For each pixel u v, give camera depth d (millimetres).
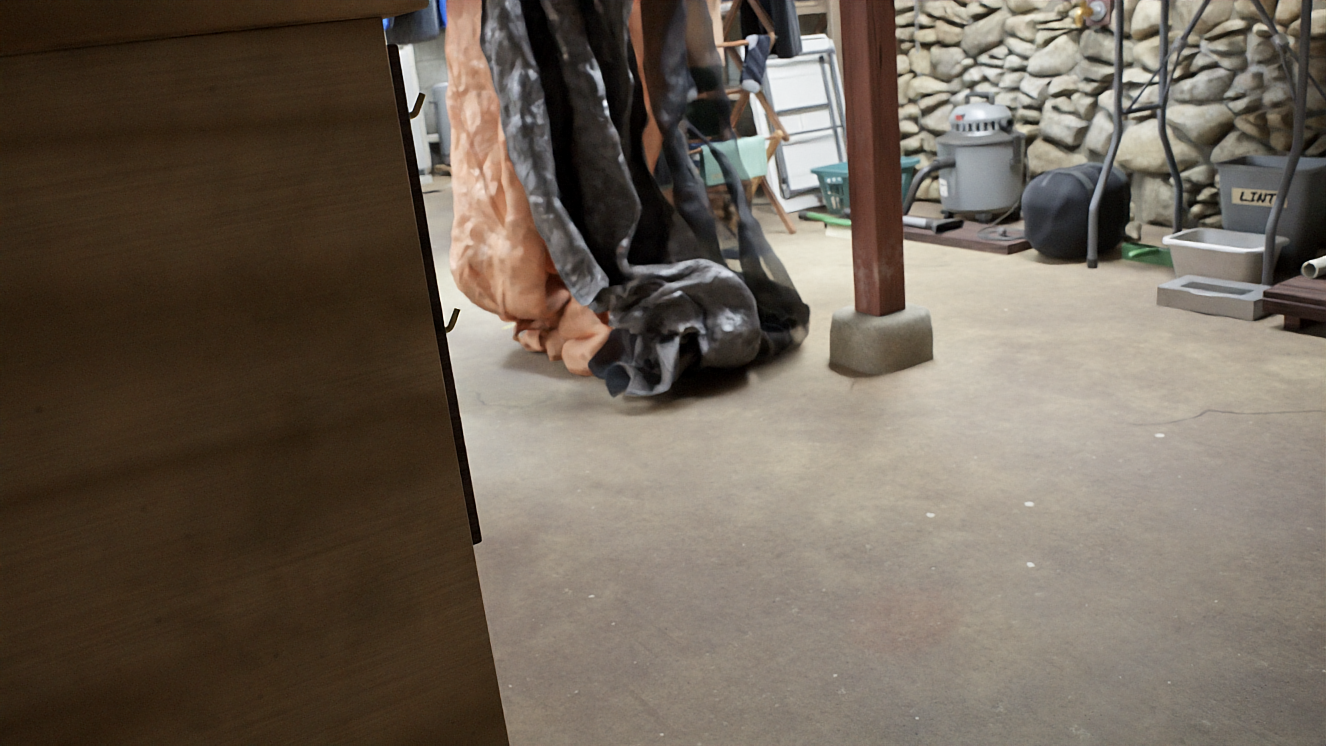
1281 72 3136
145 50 389
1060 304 2811
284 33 415
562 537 1783
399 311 465
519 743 1258
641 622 1495
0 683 408
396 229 457
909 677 1303
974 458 1914
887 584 1523
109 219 395
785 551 1653
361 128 439
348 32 428
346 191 441
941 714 1226
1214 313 2582
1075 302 2815
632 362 2463
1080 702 1217
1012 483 1798
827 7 4718
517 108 2373
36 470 400
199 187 410
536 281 2594
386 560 488
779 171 4573
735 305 2429
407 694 509
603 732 1262
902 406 2206
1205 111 3345
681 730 1251
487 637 526
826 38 4699
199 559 441
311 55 422
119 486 418
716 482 1934
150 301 409
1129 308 2711
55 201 384
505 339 3059
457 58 2541
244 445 441
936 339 2627
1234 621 1334
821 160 4689
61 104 378
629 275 2462
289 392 447
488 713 536
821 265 3553
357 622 486
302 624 472
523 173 2400
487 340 3069
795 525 1735
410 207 458
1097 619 1376
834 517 1748
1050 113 3868
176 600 439
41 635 413
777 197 4569
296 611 469
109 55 383
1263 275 2684
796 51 3876
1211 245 2781
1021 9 3952
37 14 344
